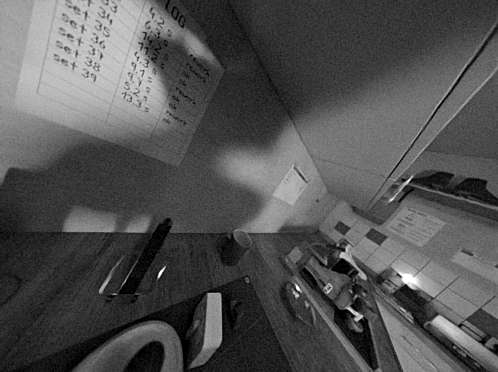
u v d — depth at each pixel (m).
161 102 0.192
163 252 0.270
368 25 0.123
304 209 0.910
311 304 0.393
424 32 0.108
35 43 0.118
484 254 0.875
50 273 0.157
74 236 0.204
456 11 0.092
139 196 0.244
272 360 0.209
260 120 0.317
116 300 0.171
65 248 0.186
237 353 0.192
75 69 0.137
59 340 0.124
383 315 0.820
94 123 0.164
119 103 0.168
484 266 0.860
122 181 0.216
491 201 0.851
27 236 0.173
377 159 0.302
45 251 0.171
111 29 0.137
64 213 0.192
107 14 0.131
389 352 0.397
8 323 0.117
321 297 0.431
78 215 0.204
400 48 0.124
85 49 0.134
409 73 0.137
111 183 0.208
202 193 0.328
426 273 1.012
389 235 1.237
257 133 0.333
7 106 0.126
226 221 0.448
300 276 0.475
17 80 0.122
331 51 0.161
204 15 0.174
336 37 0.146
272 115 0.331
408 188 1.164
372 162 0.325
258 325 0.246
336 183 0.690
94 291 0.166
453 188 1.060
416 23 0.106
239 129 0.297
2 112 0.126
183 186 0.287
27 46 0.116
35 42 0.117
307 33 0.158
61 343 0.123
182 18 0.162
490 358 0.618
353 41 0.140
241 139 0.314
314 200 0.942
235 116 0.275
